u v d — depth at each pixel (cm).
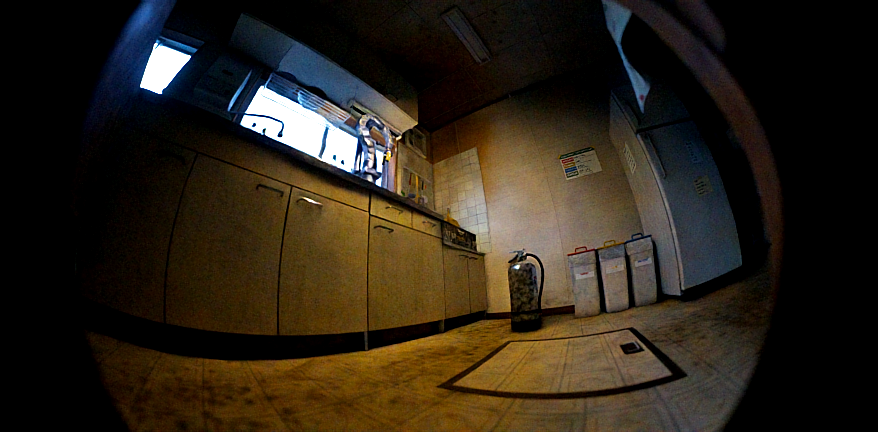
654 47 15.9
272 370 46.1
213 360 37.4
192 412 12.8
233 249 52.9
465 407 35.2
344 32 136.2
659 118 74.2
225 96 77.7
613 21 16.3
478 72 196.9
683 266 59.4
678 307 52.9
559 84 185.6
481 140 236.8
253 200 61.3
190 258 40.1
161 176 33.0
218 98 74.7
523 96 212.5
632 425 12.8
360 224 99.2
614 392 23.9
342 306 81.9
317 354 72.1
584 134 163.9
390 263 109.0
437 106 247.6
